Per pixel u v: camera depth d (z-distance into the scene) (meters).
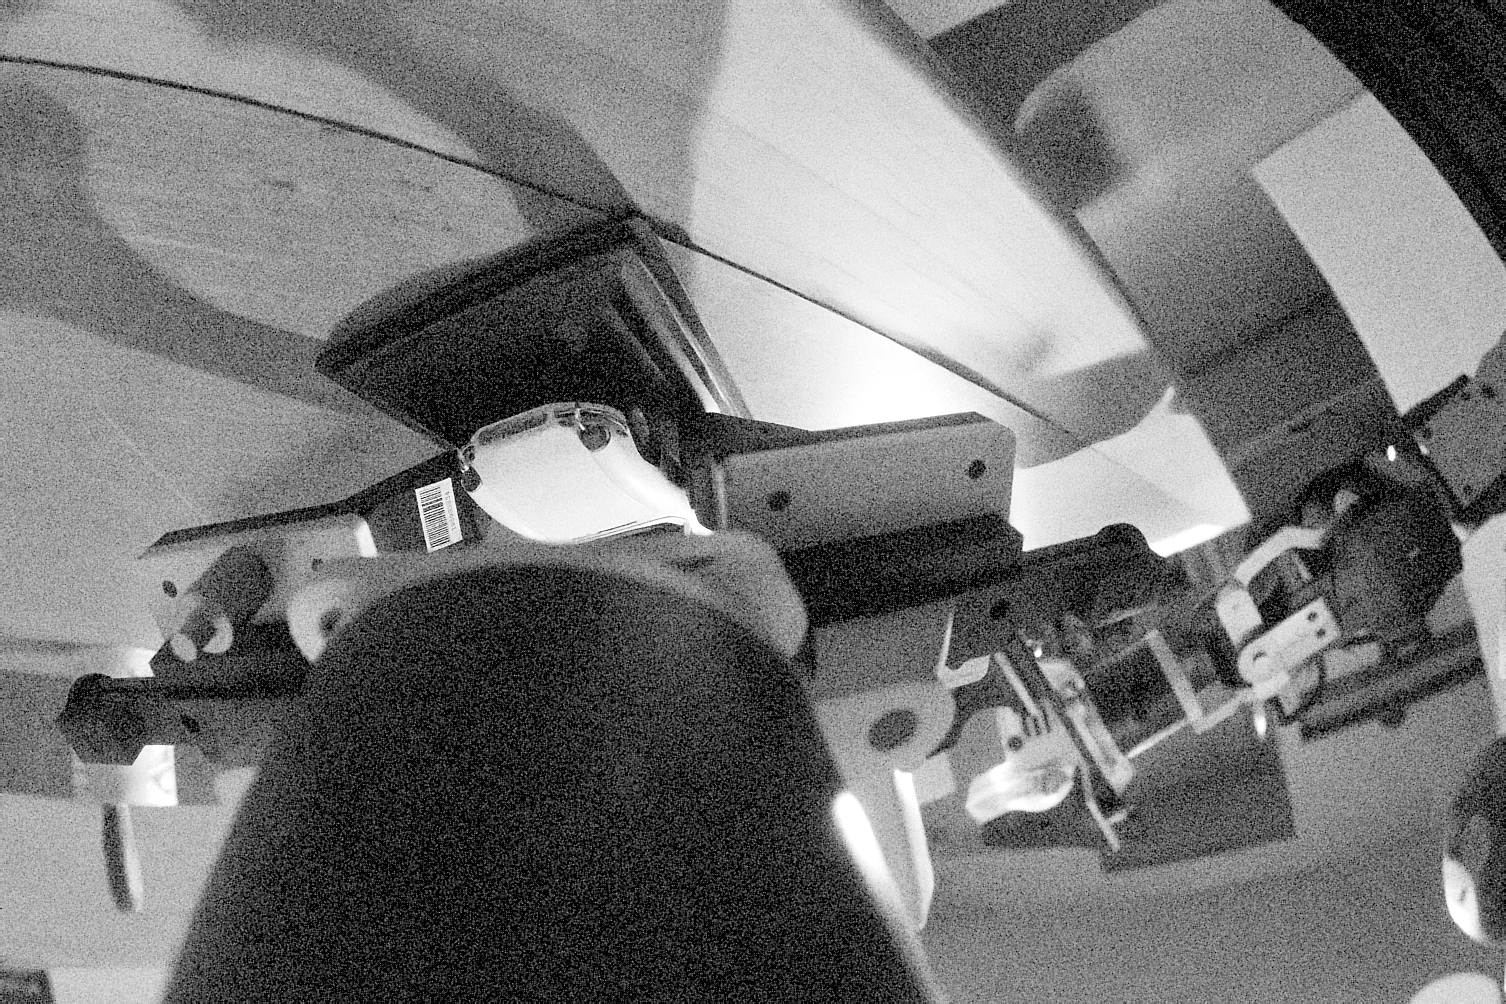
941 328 0.151
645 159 0.088
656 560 0.060
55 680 0.311
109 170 0.053
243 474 0.137
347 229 0.082
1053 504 0.348
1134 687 0.274
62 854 0.272
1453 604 1.583
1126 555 0.084
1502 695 0.655
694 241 0.108
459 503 0.125
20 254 0.054
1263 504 2.377
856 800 0.294
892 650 0.071
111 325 0.077
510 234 0.094
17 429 0.086
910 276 0.129
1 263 0.052
